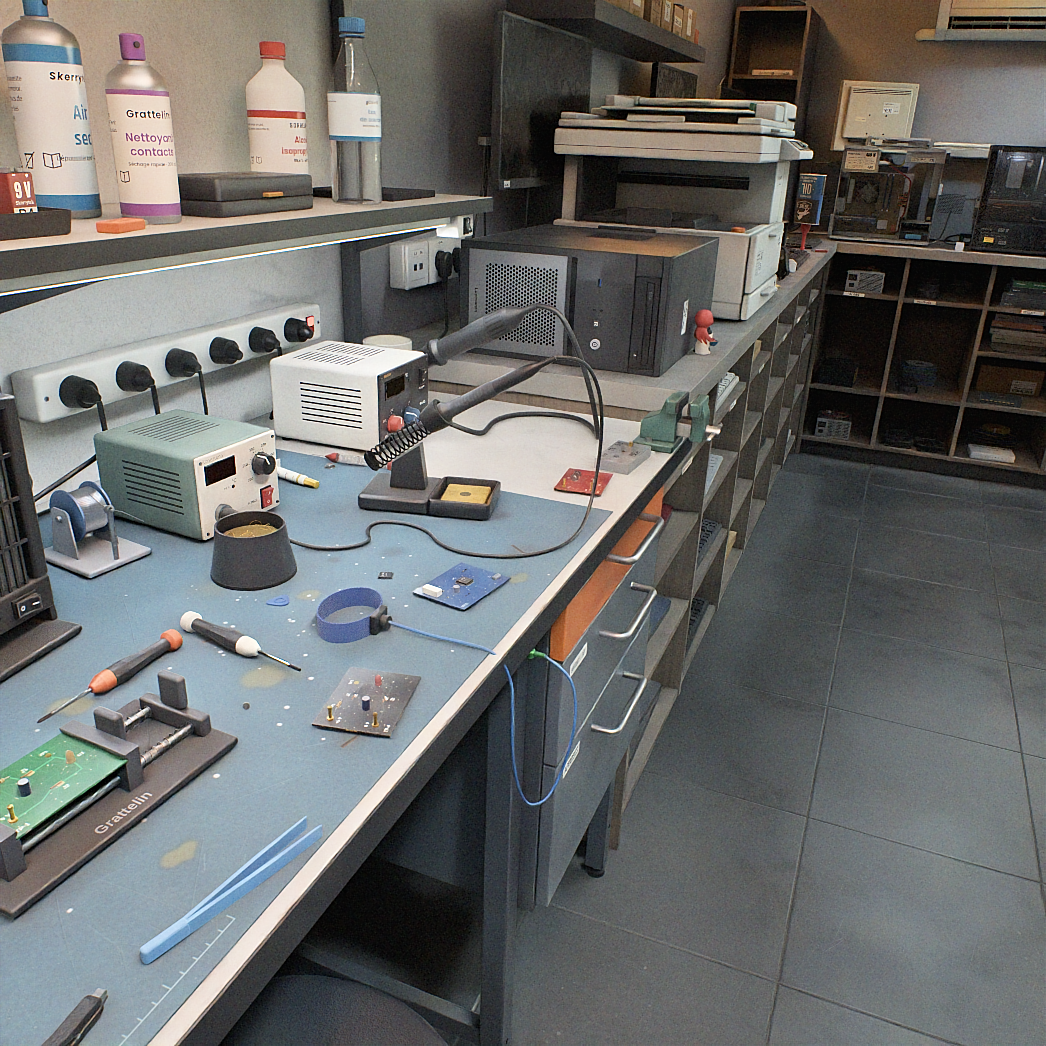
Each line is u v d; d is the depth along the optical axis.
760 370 2.516
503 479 1.164
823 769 2.065
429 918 1.633
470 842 1.201
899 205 3.774
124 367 1.052
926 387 4.063
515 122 1.813
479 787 1.159
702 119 2.154
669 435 1.287
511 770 1.078
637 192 2.205
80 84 0.840
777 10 3.759
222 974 0.471
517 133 1.832
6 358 0.968
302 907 0.522
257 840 0.558
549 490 1.134
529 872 1.179
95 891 0.516
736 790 1.988
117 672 0.698
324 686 0.715
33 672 0.717
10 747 0.631
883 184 3.811
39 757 0.571
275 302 1.372
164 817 0.573
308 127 1.367
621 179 2.226
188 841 0.555
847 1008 1.490
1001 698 2.360
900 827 1.896
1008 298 3.687
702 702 2.296
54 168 0.842
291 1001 0.769
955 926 1.657
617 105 2.078
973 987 1.536
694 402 1.255
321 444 1.266
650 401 1.440
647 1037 1.430
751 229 1.981
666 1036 1.433
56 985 0.458
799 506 3.571
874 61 4.040
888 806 1.956
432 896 1.681
